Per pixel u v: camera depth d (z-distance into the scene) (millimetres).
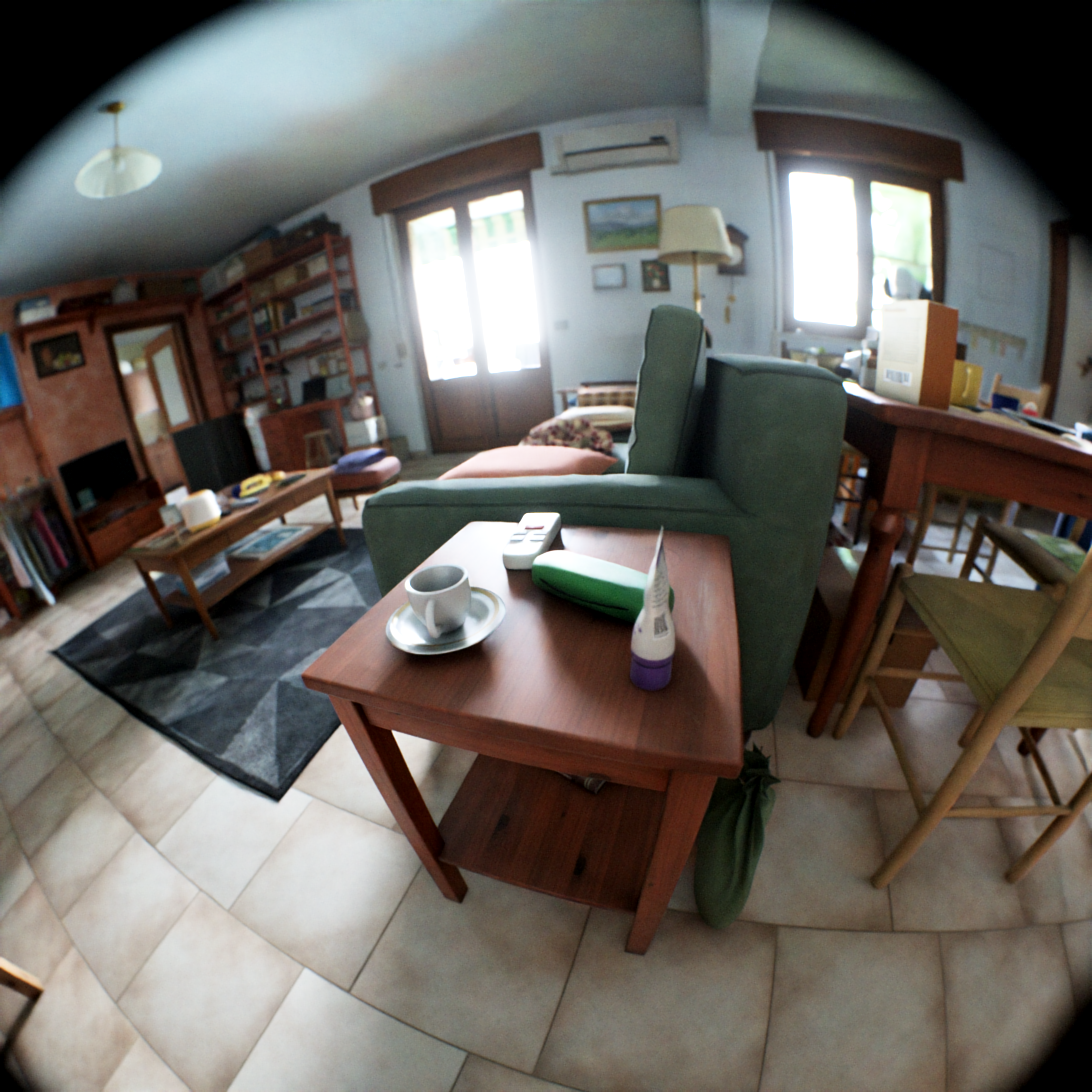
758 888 645
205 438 3223
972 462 484
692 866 708
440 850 608
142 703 1254
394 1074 445
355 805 898
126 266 2385
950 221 1404
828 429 471
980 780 677
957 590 563
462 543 615
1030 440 377
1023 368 1685
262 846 807
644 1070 431
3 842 709
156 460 5412
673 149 1804
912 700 924
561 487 689
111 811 862
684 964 561
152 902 662
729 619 397
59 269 1758
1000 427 397
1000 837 553
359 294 3229
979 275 1514
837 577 997
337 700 416
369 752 456
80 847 751
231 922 651
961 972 391
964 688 909
